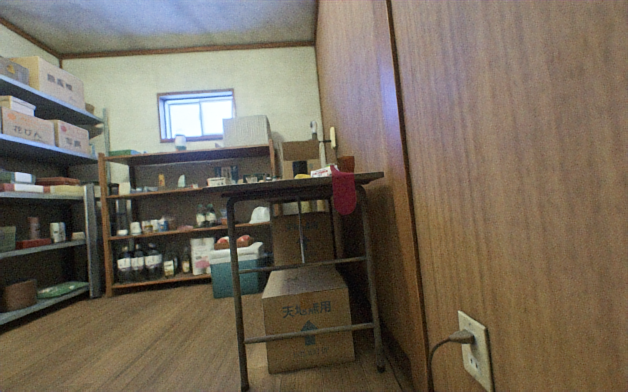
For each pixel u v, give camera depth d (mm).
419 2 569
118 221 2494
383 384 819
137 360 1102
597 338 275
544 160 315
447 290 566
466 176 465
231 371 962
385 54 758
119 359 1123
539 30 306
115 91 2597
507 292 394
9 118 1684
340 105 1628
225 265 1827
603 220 259
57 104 2034
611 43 239
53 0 1948
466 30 430
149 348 1195
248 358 1036
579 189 279
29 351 1282
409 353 833
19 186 1725
